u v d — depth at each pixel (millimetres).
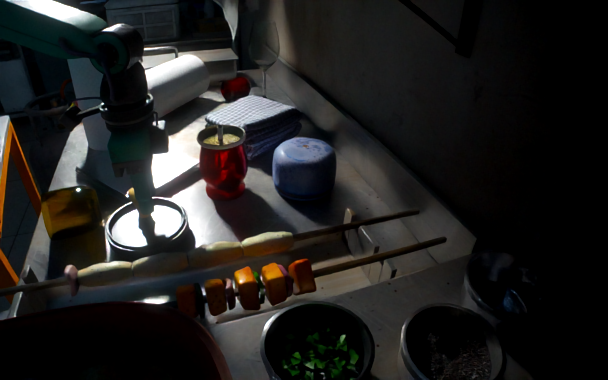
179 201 642
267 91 1115
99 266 411
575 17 292
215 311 383
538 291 328
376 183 679
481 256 355
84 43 370
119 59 387
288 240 477
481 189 454
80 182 679
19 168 930
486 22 391
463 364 270
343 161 779
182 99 941
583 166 313
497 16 374
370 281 498
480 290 365
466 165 474
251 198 658
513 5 351
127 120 425
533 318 298
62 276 481
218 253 448
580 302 332
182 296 375
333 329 305
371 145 673
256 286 399
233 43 1653
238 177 626
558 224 349
